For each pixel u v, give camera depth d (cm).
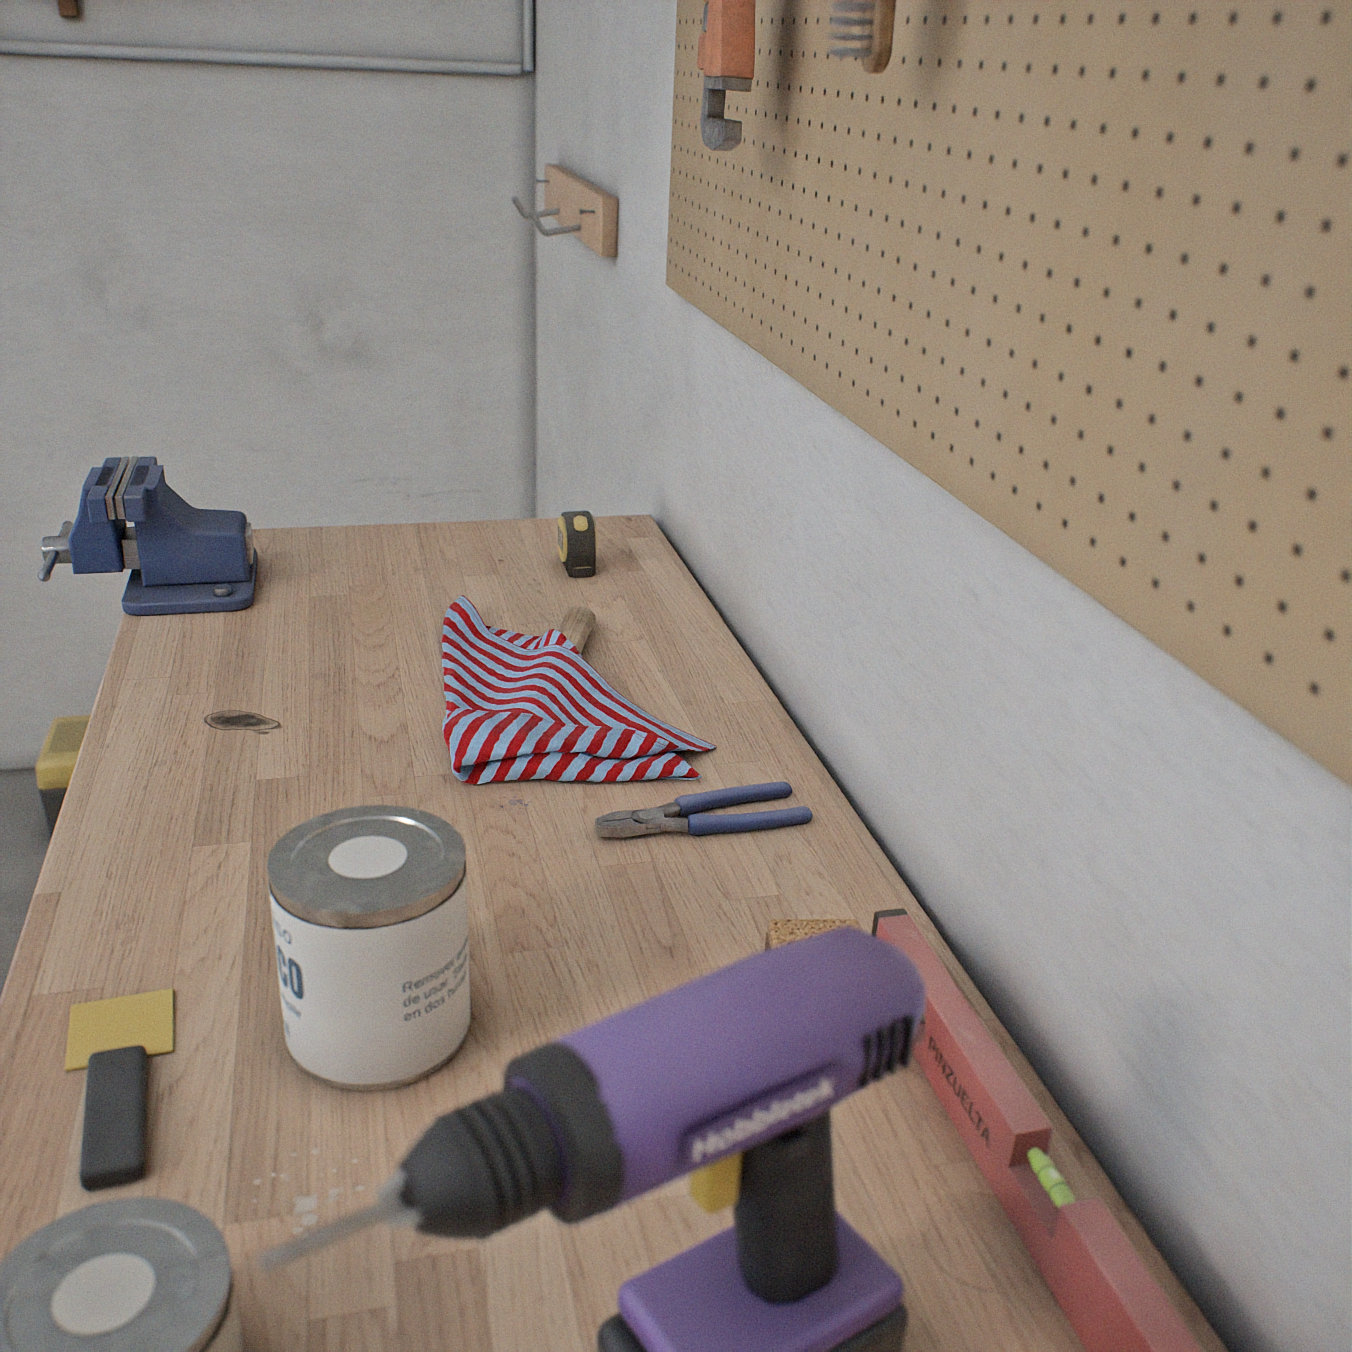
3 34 225.4
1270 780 60.2
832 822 106.2
